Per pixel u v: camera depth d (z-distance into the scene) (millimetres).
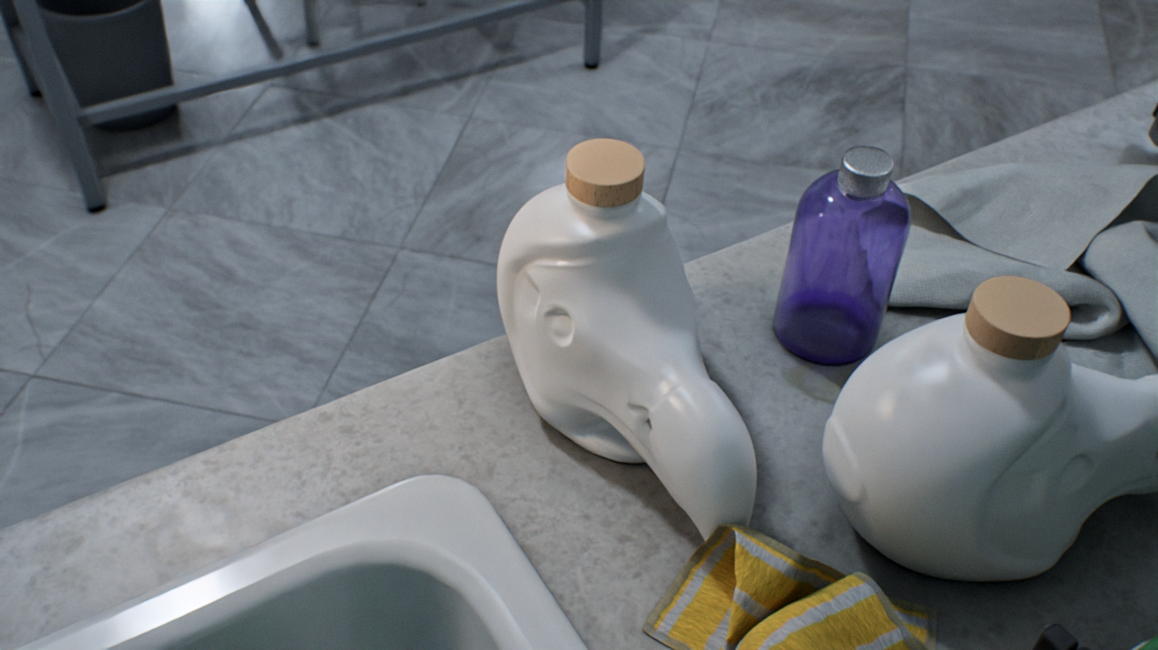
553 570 568
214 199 2195
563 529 586
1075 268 746
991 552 537
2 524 1641
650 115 2450
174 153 2300
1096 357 687
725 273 737
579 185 557
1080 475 527
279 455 617
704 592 559
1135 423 540
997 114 2480
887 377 525
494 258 2091
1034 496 520
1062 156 841
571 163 562
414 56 2599
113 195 2195
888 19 2774
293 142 2340
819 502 603
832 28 2738
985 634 549
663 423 546
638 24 2733
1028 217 770
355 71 2544
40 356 1881
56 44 2214
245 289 2011
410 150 2332
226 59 2563
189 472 608
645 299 573
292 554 561
